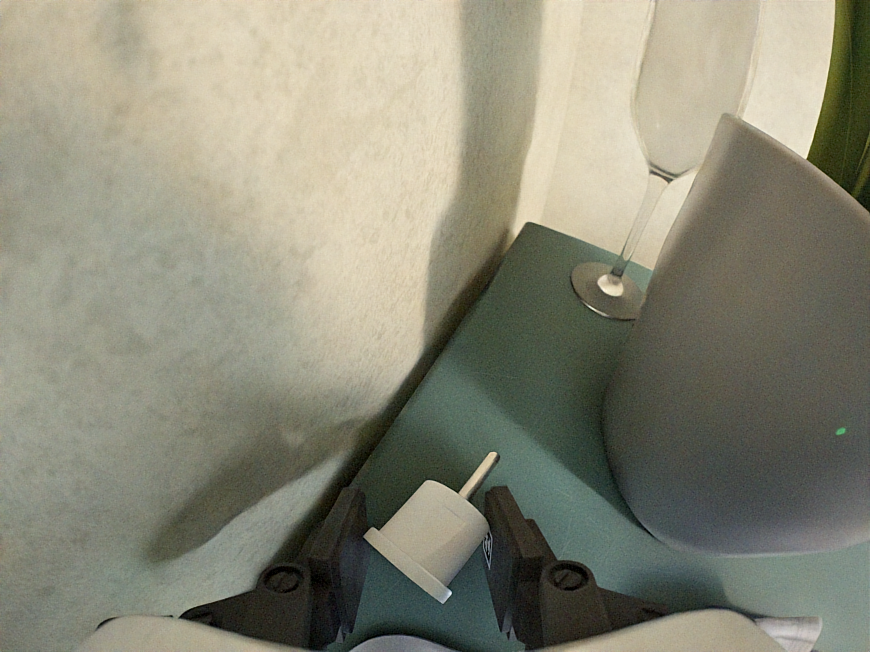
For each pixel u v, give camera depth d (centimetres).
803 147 15.9
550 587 5.1
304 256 7.2
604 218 39.9
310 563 6.0
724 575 8.0
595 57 25.9
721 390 5.6
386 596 9.5
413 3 5.8
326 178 6.7
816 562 6.0
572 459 12.8
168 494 5.6
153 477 5.1
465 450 13.3
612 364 16.0
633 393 10.1
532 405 14.6
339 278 8.8
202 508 6.7
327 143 6.2
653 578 8.9
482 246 21.2
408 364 17.2
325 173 6.6
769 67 13.4
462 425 14.1
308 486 12.1
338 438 12.9
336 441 12.9
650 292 9.6
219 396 6.4
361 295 10.3
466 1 7.4
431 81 8.3
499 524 7.6
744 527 5.1
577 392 15.0
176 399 5.3
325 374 10.2
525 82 15.7
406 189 9.9
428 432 13.9
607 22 22.0
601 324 17.9
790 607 5.2
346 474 15.5
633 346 10.7
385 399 16.2
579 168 37.2
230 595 9.1
